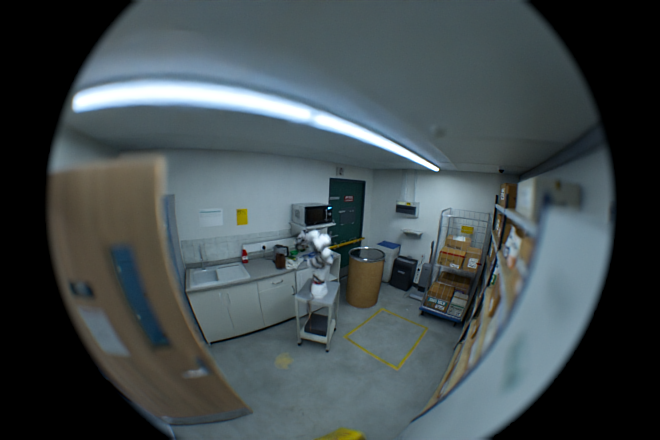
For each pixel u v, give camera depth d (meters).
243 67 0.407
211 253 1.759
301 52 0.370
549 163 0.593
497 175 1.875
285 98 0.651
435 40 0.245
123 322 0.229
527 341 0.139
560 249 0.152
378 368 1.292
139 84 0.236
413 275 2.947
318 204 2.519
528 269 0.344
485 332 0.657
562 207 0.342
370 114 0.834
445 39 0.228
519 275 0.509
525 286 0.333
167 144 1.149
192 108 0.616
